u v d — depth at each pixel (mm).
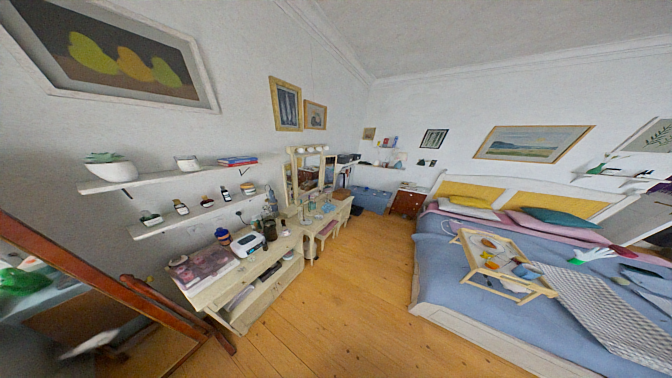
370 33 1157
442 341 1041
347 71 1573
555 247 1346
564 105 1468
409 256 1781
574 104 1438
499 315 834
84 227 550
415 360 948
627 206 1663
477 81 1668
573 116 1472
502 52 1359
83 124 476
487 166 1975
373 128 2434
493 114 1727
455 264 1128
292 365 914
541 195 1814
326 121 1541
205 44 637
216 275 721
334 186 2449
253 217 1052
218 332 1010
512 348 874
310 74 1173
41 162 444
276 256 983
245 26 727
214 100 710
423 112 2035
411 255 1797
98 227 577
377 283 1441
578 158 1579
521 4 877
